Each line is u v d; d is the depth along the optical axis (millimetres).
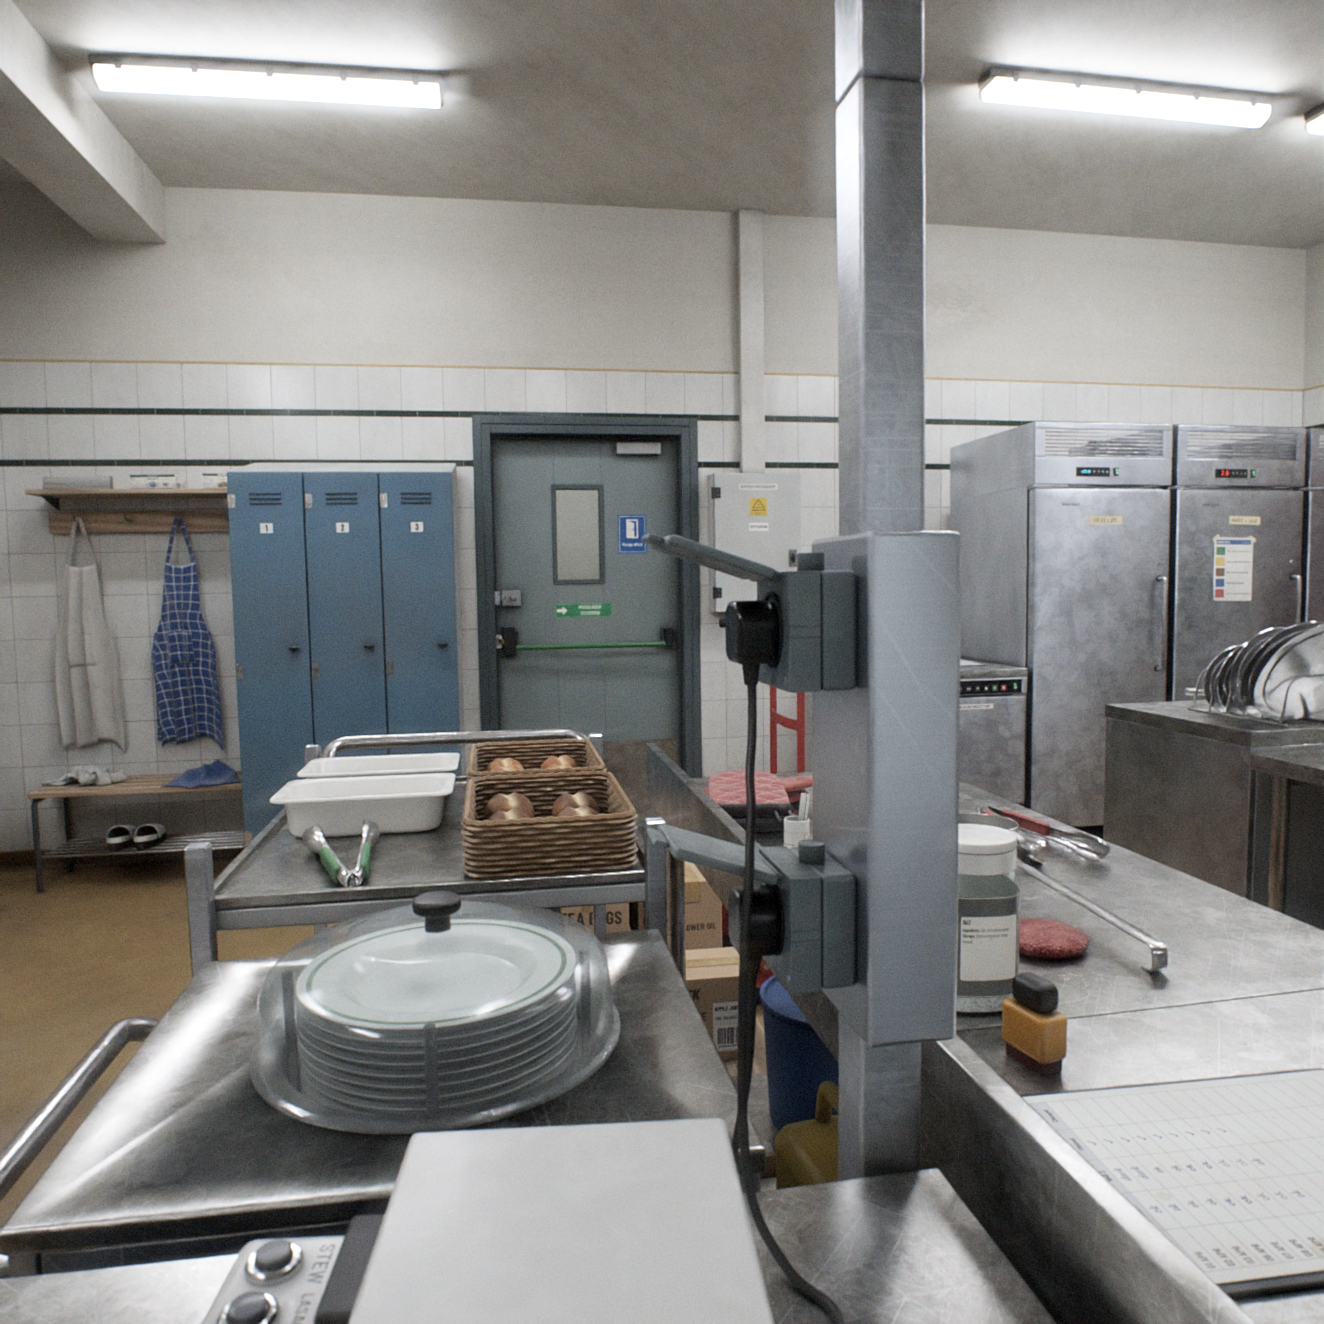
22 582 4399
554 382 4755
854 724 600
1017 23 3202
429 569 4156
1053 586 4347
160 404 4447
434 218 4605
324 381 4567
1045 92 3523
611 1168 416
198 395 4473
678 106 3754
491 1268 354
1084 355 5247
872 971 589
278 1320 390
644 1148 431
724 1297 338
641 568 5007
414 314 4623
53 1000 3023
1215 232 5173
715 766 5044
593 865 1230
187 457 4485
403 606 4149
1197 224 5055
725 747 5046
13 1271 612
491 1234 374
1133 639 4439
